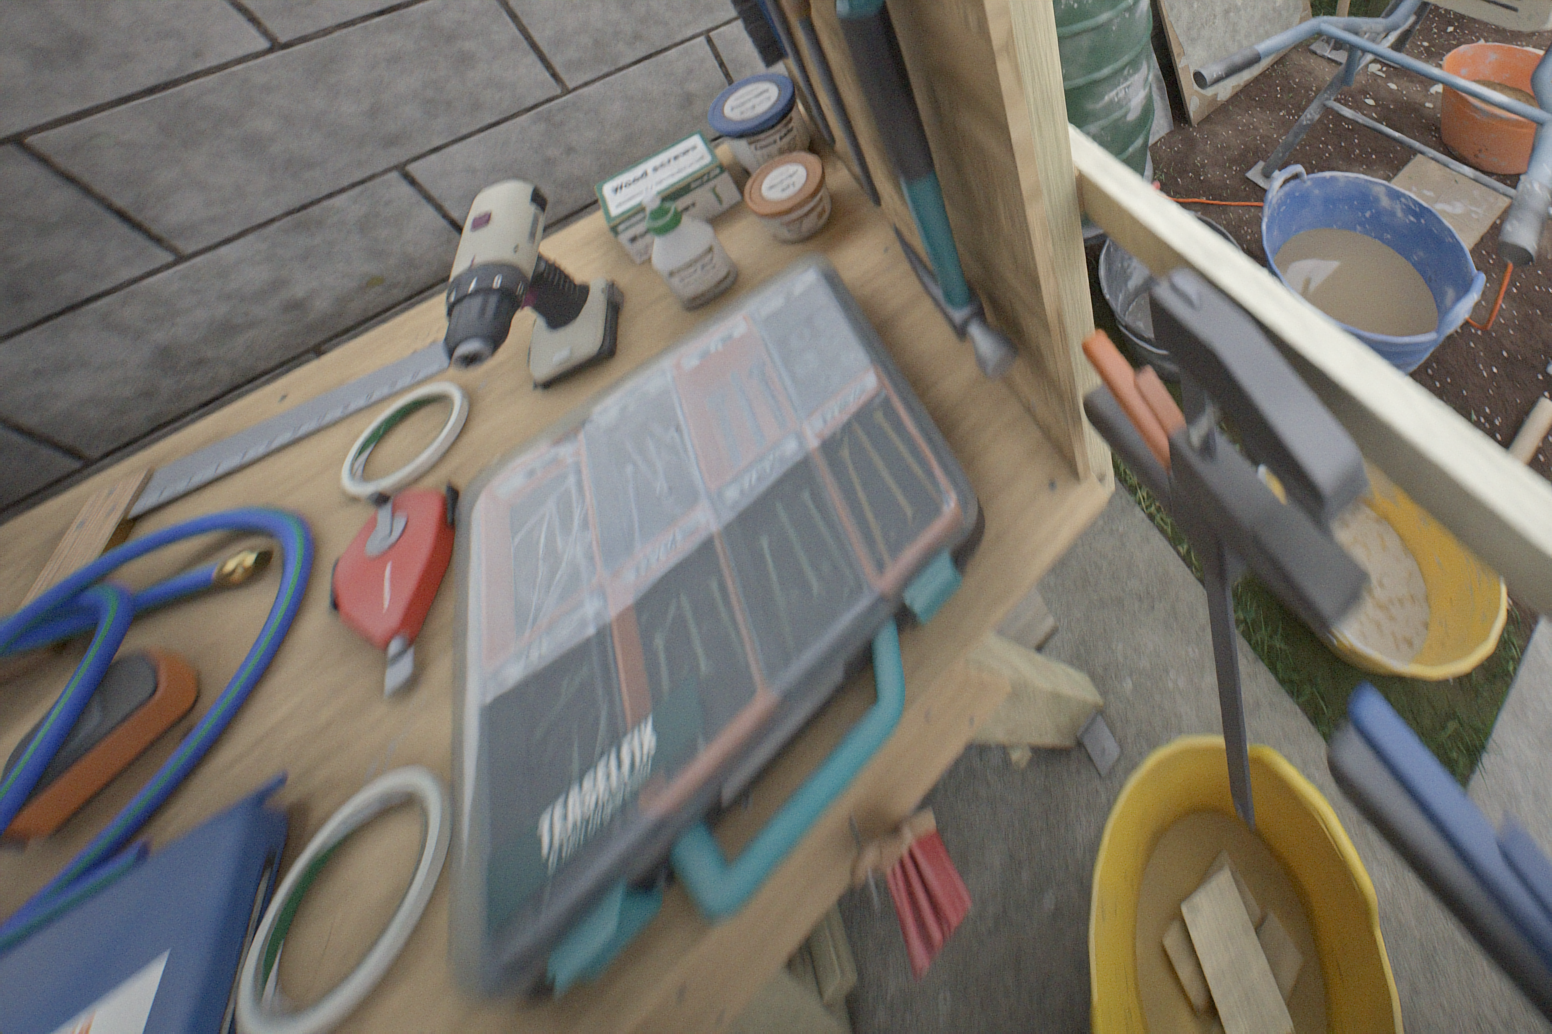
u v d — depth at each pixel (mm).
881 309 671
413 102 903
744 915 435
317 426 638
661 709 377
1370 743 298
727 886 346
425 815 401
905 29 356
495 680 415
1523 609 1011
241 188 824
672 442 556
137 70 733
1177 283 312
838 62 563
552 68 1001
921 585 424
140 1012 337
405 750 437
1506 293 1433
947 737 557
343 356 709
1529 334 1353
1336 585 267
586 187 1098
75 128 719
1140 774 775
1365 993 681
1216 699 972
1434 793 281
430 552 513
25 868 413
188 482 604
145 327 816
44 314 757
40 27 679
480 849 365
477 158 979
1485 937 272
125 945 356
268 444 627
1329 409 294
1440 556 1011
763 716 396
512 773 390
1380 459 279
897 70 337
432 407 644
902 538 473
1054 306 381
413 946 368
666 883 362
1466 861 268
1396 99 1981
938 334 639
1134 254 390
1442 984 757
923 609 435
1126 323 1240
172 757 437
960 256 505
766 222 740
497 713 404
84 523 576
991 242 409
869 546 471
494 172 1000
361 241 926
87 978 348
